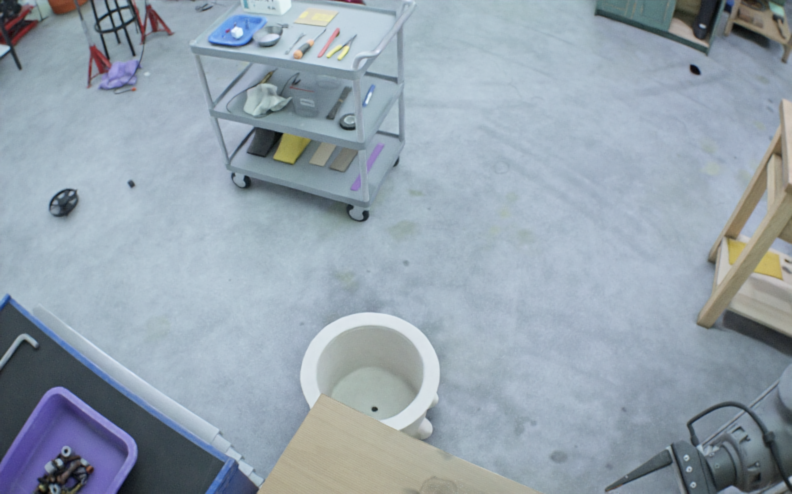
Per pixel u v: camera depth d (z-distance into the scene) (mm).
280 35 1885
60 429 880
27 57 3489
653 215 2374
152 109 2927
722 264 1989
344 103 2144
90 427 886
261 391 1945
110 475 834
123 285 2226
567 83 2946
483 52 3124
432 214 2402
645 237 2301
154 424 897
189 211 2457
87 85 3144
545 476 1729
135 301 2178
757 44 3348
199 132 2779
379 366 1967
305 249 2311
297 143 2407
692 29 3232
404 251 2291
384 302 2153
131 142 2769
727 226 2050
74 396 882
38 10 4006
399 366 1914
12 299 1060
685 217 2364
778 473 525
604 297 2132
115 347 2051
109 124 2878
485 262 2248
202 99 2948
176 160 2662
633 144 2651
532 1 3519
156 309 2154
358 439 935
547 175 2525
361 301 2158
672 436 1772
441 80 2961
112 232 2402
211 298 2181
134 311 2149
